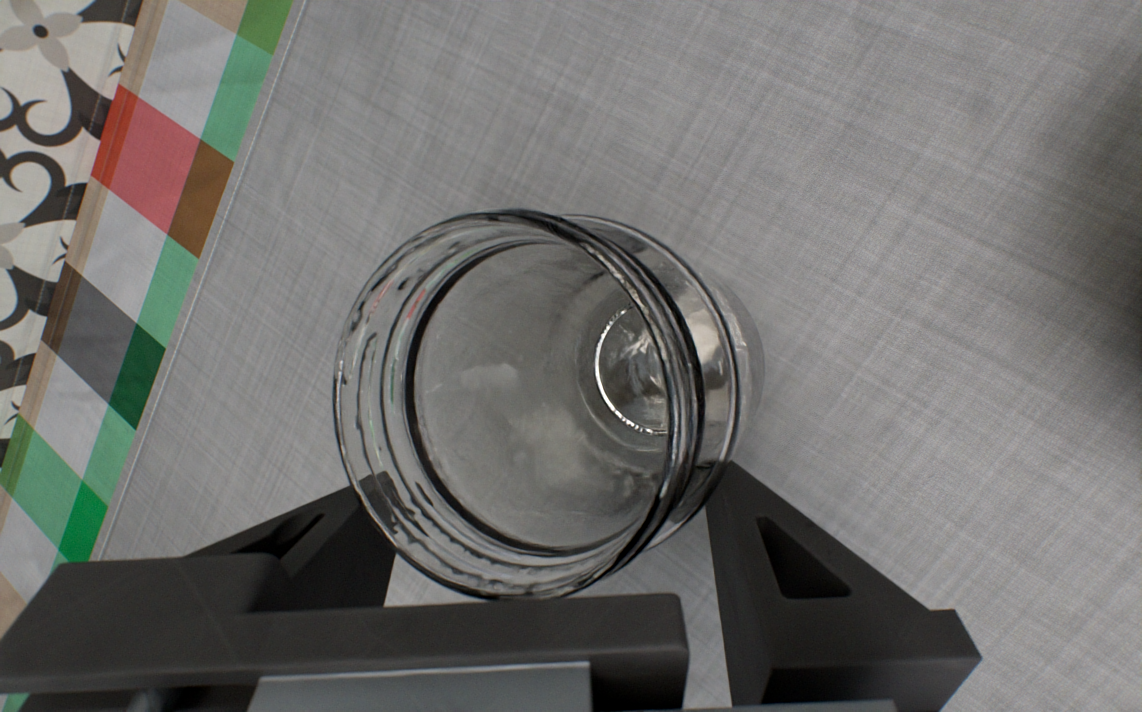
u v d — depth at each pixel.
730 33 0.208
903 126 0.190
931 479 0.193
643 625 0.069
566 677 0.067
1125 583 0.176
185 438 0.326
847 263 0.199
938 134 0.187
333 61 0.274
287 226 0.290
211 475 0.320
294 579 0.086
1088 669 0.180
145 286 0.333
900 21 0.189
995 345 0.184
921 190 0.189
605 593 0.238
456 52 0.250
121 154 0.334
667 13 0.216
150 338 0.334
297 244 0.288
